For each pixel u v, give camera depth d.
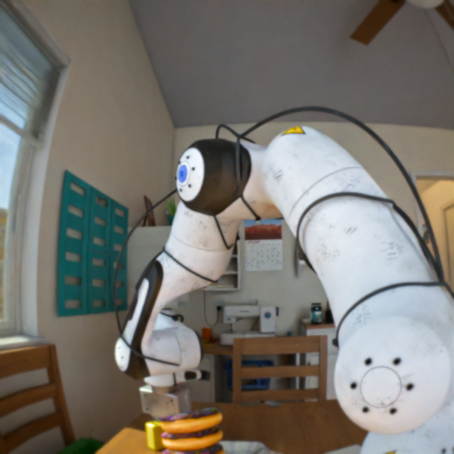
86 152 1.415
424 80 2.223
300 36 2.025
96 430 1.243
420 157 2.714
